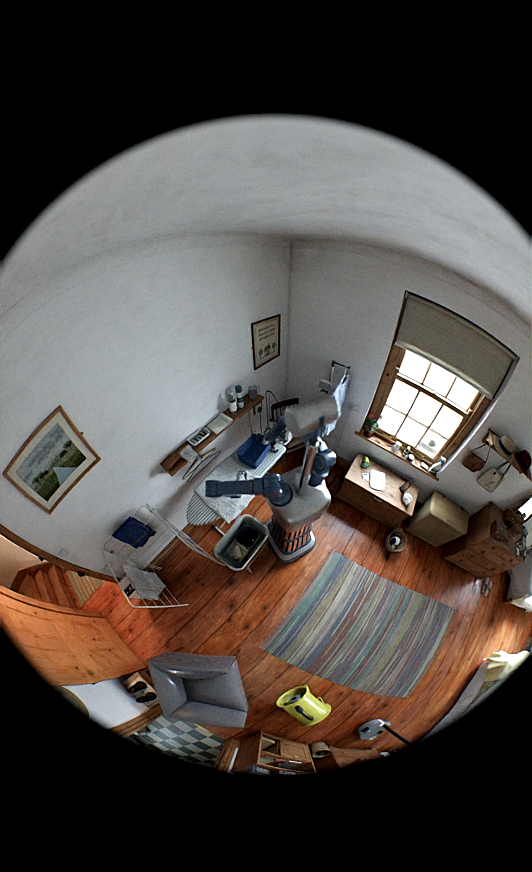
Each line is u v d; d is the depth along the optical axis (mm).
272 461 1824
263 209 399
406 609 1483
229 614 1601
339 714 646
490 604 1058
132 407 1021
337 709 714
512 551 894
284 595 1757
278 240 1095
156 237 493
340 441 2532
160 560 1872
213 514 1496
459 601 1331
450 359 1150
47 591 921
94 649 623
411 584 1679
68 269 273
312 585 1817
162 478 1497
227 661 971
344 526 2249
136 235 360
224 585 1811
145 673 756
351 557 1998
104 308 586
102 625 1075
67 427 681
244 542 1592
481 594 1250
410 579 1723
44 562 1187
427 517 1752
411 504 1868
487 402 1084
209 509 1522
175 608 1572
